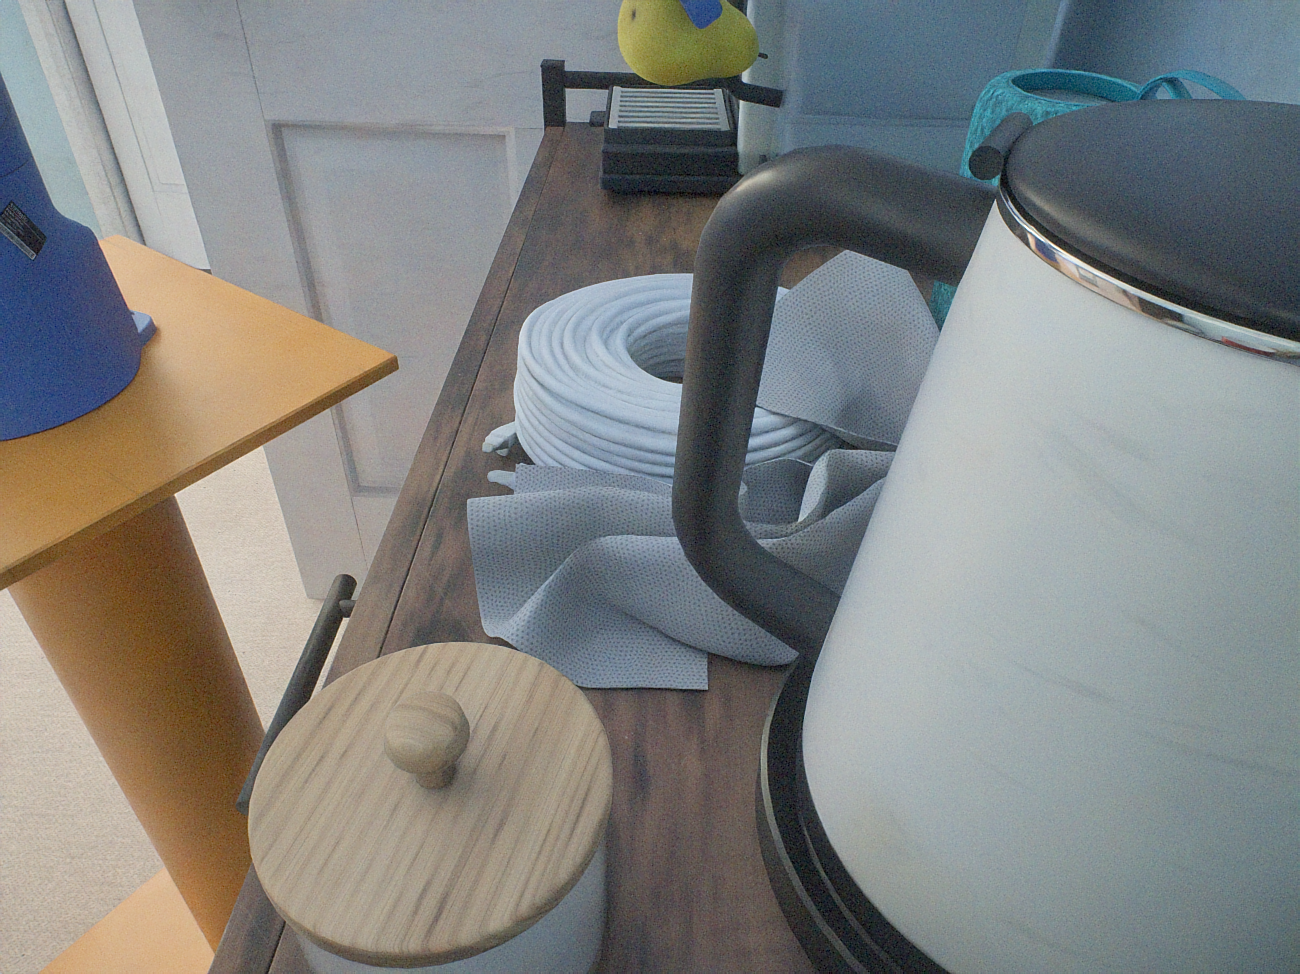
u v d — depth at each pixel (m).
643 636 0.371
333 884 0.210
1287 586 0.157
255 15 1.002
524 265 0.642
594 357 0.440
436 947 0.200
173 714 0.735
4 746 1.330
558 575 0.349
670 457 0.395
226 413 0.578
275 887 0.210
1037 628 0.186
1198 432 0.153
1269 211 0.154
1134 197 0.162
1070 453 0.170
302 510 1.435
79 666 0.682
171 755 0.757
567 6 0.986
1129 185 0.165
